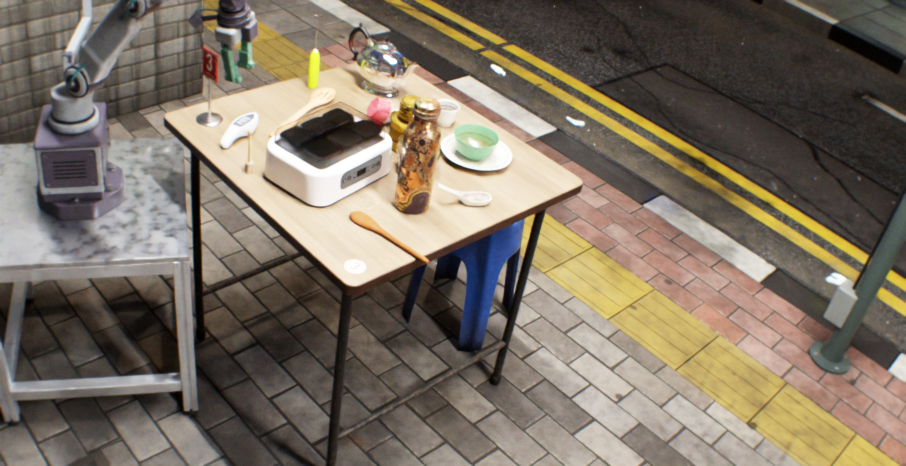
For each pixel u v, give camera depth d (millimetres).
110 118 3435
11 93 3029
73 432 2141
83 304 2534
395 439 2314
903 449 2534
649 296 3008
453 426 2387
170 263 1930
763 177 3868
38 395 2067
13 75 2993
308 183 1813
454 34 4638
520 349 2686
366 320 2688
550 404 2510
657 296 3009
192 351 2115
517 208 1961
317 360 2517
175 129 2026
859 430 2585
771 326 2968
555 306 2882
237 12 1580
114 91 3373
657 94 4418
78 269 1866
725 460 2414
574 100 4192
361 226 1809
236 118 2103
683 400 2599
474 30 4729
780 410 2619
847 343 2772
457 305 2816
